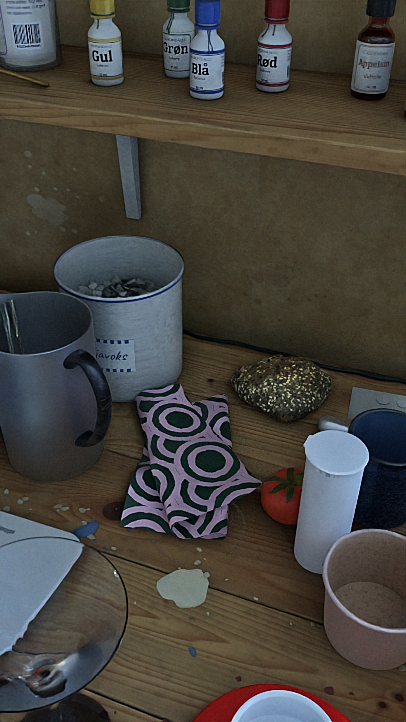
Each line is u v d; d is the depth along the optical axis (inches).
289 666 22.52
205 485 27.55
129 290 33.87
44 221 37.73
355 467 22.19
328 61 27.85
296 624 23.72
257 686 21.23
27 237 38.82
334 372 34.78
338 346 35.57
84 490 28.46
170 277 33.66
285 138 22.20
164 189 33.92
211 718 20.50
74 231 37.39
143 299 29.48
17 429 27.11
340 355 35.85
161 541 26.45
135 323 30.05
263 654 22.84
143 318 30.06
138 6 29.29
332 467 22.19
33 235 38.58
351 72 27.78
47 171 35.78
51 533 25.83
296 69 28.31
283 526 27.05
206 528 26.27
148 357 31.42
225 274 35.51
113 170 34.33
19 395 25.83
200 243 34.97
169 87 26.22
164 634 23.39
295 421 31.87
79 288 33.82
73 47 30.94
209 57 23.99
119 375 31.64
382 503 25.66
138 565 25.58
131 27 29.91
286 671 22.39
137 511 27.15
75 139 34.09
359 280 32.98
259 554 26.00
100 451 29.89
